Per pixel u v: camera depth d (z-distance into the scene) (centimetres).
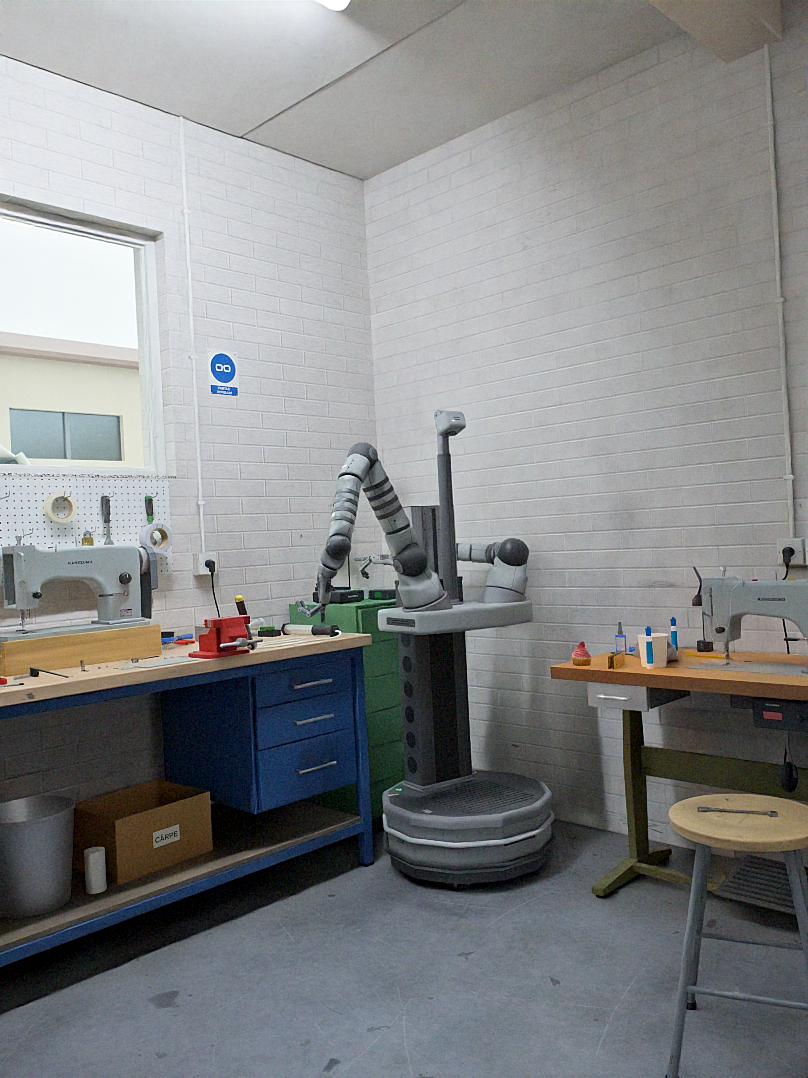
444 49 325.0
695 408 323.5
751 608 266.7
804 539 295.3
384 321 433.3
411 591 306.0
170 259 359.8
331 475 417.4
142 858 280.4
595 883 293.3
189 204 367.3
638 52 333.9
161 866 285.6
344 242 429.4
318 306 415.8
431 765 333.9
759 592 264.9
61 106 329.2
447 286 404.4
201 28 303.4
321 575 280.5
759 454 307.7
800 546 294.7
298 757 308.7
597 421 352.1
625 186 340.2
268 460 391.3
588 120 350.5
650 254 333.9
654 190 331.9
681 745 331.7
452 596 328.9
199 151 371.9
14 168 315.7
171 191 361.4
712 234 316.8
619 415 345.2
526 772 382.3
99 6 288.3
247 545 381.4
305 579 403.7
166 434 361.8
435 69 338.5
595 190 349.3
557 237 362.3
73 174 331.5
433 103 365.0
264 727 298.8
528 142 370.7
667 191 328.3
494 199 384.1
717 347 316.9
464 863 298.6
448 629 306.3
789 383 299.9
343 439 423.8
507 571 330.5
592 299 351.9
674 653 289.6
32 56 315.1
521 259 375.2
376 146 402.1
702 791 326.4
